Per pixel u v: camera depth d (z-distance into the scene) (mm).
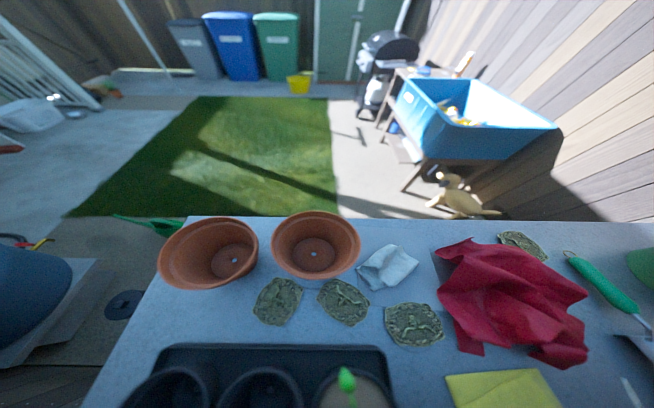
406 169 1868
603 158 877
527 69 1201
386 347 322
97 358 893
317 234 439
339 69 3336
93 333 957
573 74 987
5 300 686
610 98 861
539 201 1118
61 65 2967
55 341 881
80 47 3201
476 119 1412
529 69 1189
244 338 327
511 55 1301
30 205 1503
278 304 356
